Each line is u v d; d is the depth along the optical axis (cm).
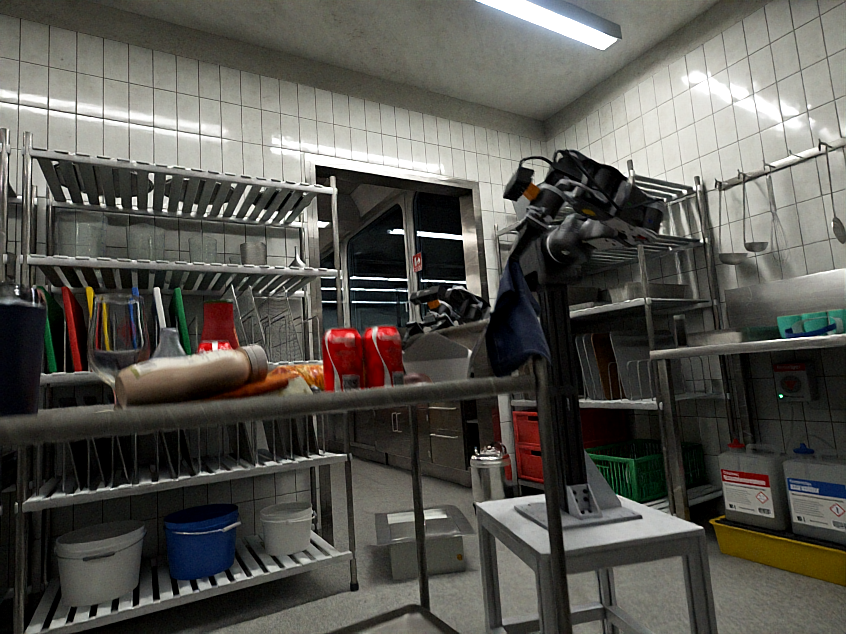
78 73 228.5
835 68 221.2
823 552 181.3
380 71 304.4
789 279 236.2
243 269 198.2
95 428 54.1
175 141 245.5
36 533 199.3
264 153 267.3
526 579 202.2
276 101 274.6
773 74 242.8
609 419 307.3
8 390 55.0
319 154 283.5
